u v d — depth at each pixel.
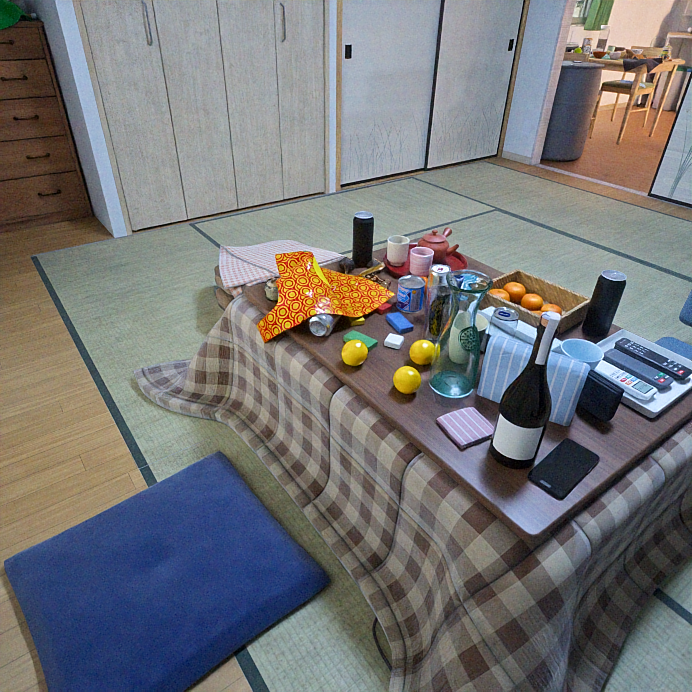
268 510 1.367
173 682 0.986
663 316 2.253
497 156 4.495
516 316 1.120
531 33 3.942
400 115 3.700
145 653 1.009
